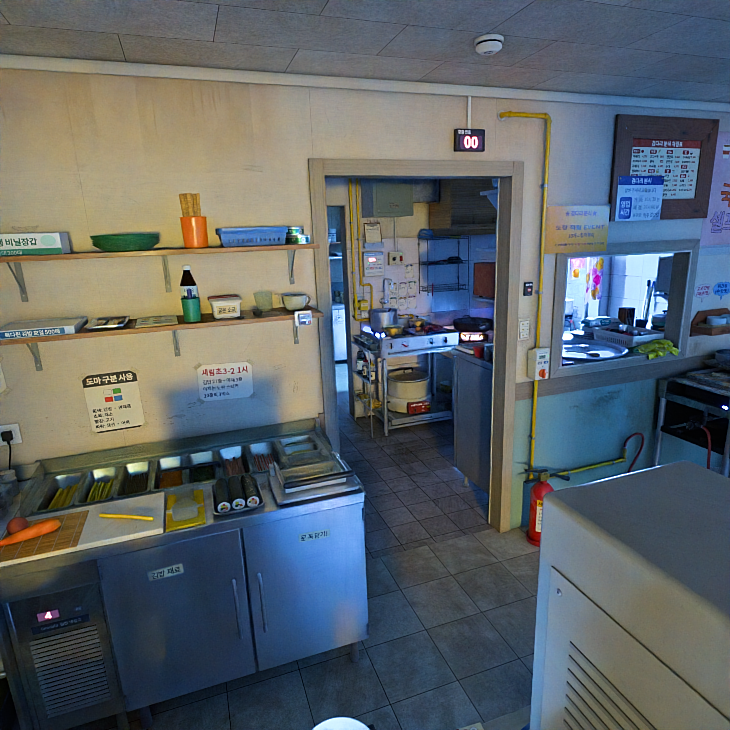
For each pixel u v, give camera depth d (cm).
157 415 226.7
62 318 203.1
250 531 180.6
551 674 53.1
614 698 44.6
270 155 217.9
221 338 228.5
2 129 185.0
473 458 344.2
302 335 240.9
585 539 46.0
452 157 245.9
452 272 515.3
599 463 327.2
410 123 235.1
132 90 195.7
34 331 179.3
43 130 189.2
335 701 202.0
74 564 168.1
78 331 188.0
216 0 145.3
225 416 237.3
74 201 197.6
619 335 340.1
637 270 548.8
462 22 166.9
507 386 286.5
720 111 294.1
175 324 195.8
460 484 371.7
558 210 271.0
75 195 197.3
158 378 223.3
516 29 174.4
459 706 198.0
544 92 252.8
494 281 286.0
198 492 194.1
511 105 250.0
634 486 51.8
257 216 221.8
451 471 392.4
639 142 278.9
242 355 233.4
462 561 284.9
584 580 46.8
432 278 509.3
